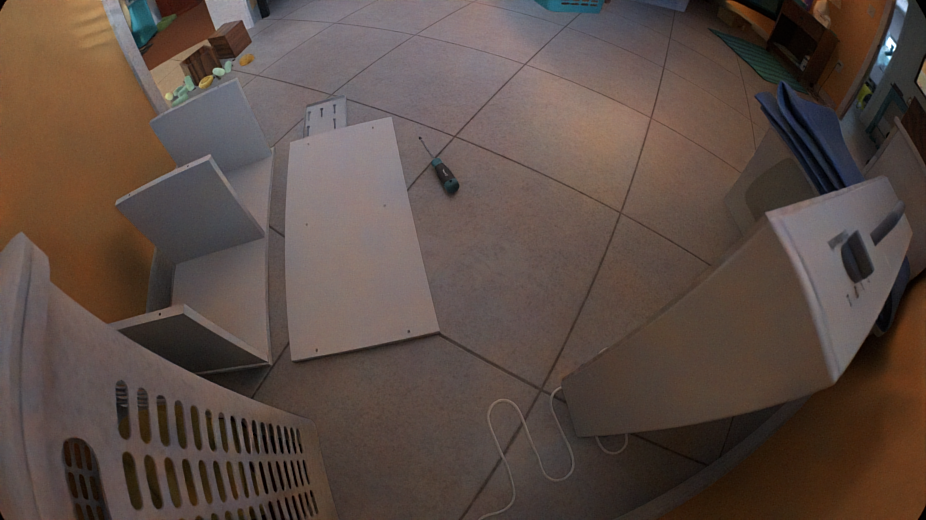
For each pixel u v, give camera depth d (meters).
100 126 0.422
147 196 0.499
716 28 1.599
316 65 1.106
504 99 0.983
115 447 0.117
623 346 0.365
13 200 0.168
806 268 0.133
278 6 1.521
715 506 0.344
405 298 0.684
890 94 0.859
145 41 1.646
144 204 0.510
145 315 0.368
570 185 0.833
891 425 0.118
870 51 0.658
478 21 1.251
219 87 0.617
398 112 0.953
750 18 1.837
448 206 0.800
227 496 0.229
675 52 1.258
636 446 0.559
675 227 0.785
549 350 0.653
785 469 0.294
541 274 0.725
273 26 1.356
